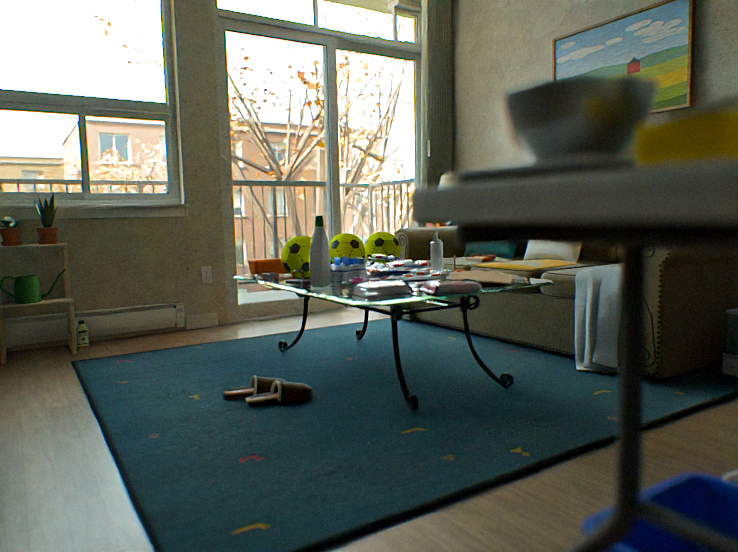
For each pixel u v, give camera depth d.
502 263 3.206
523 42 4.028
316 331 3.514
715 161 0.379
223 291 3.847
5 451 1.787
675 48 3.110
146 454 1.710
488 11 4.290
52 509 1.416
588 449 1.686
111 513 1.390
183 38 3.598
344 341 3.234
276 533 1.263
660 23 3.170
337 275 2.380
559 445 1.705
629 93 0.554
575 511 1.349
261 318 4.043
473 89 4.483
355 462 1.632
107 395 2.305
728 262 2.536
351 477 1.538
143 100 3.604
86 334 3.301
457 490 1.441
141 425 1.956
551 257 3.307
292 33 4.031
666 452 1.666
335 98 4.247
